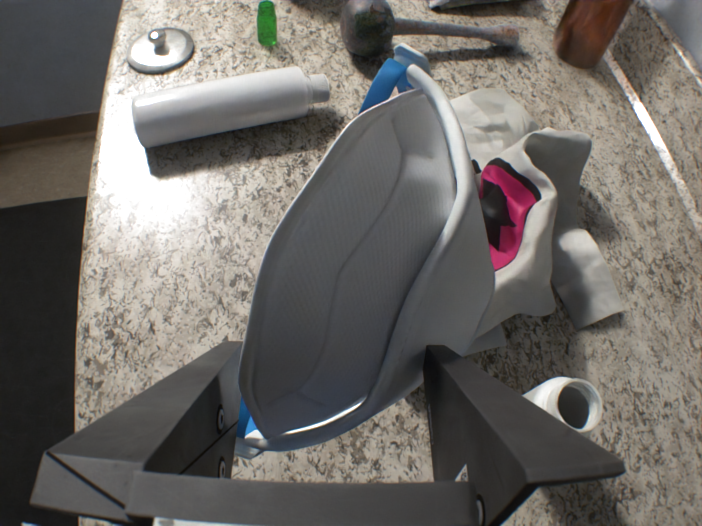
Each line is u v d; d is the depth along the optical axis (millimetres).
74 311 1297
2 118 1423
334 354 145
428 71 181
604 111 547
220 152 466
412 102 158
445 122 165
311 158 472
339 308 139
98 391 357
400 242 147
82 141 1569
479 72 551
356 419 157
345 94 514
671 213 489
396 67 175
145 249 414
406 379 166
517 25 604
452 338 197
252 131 480
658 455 371
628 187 497
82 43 1265
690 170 489
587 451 84
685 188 500
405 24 520
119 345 375
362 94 516
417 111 160
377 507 69
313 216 125
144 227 423
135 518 67
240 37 542
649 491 356
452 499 70
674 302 439
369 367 157
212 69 515
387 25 493
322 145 480
